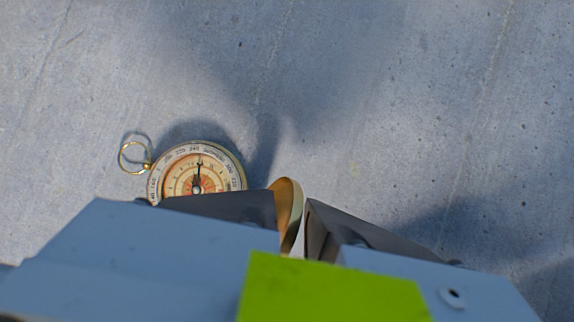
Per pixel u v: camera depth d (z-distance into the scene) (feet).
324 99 0.565
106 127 0.572
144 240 0.209
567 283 0.523
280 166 0.556
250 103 0.568
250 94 0.570
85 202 0.561
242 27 0.582
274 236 0.242
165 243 0.211
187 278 0.190
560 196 0.537
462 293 0.232
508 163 0.544
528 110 0.552
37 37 0.592
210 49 0.580
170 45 0.583
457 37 0.568
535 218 0.535
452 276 0.247
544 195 0.538
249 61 0.575
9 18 0.598
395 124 0.557
